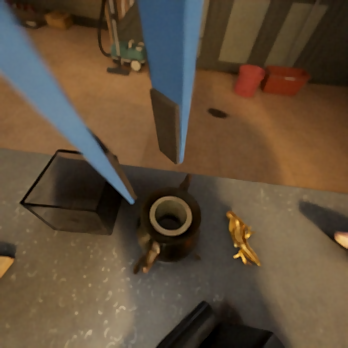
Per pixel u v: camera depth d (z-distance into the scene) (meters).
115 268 0.213
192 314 0.185
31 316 0.182
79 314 0.185
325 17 2.032
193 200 0.171
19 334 0.174
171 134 0.062
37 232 0.230
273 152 1.551
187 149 1.471
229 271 0.223
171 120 0.056
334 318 0.206
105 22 3.081
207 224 0.259
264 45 2.244
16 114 1.537
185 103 0.050
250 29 2.139
